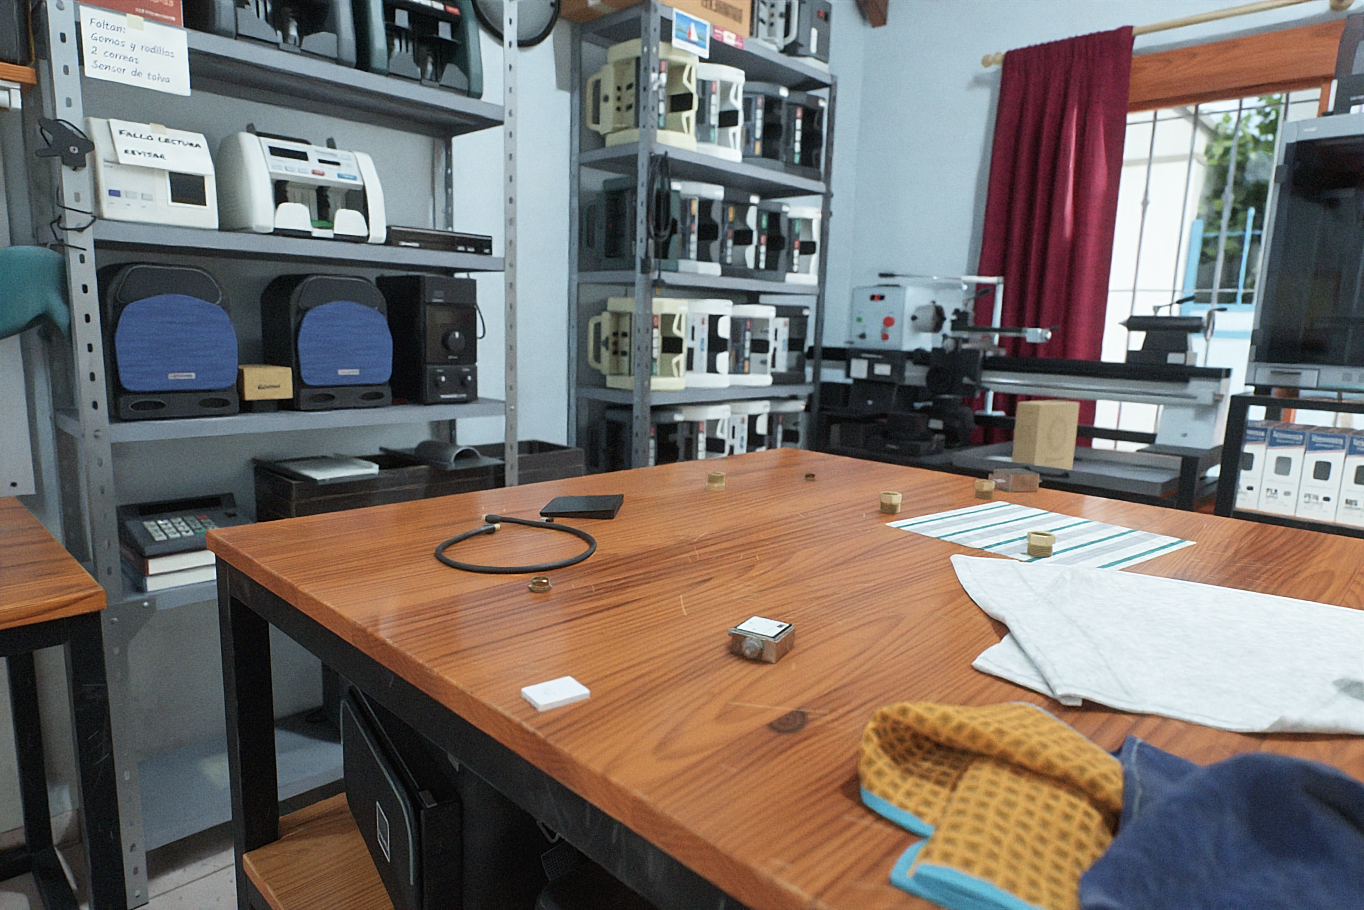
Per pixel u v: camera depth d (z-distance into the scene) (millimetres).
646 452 2404
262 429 1643
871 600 737
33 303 1426
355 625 646
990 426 3011
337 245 1698
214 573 1636
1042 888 349
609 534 934
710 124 2483
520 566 782
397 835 801
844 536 959
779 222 2780
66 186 1365
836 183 3473
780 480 1290
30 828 1671
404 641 612
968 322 2688
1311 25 2444
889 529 999
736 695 541
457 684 545
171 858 1742
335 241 1784
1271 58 2517
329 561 800
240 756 915
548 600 710
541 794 495
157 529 1611
